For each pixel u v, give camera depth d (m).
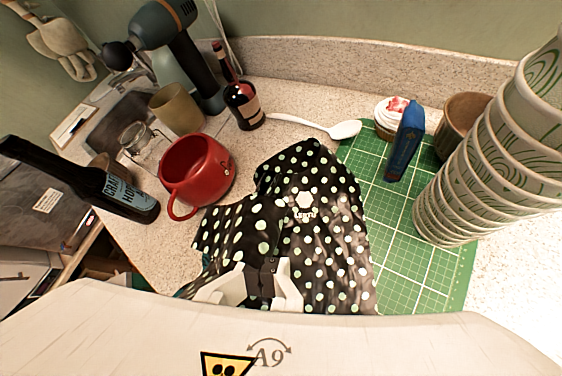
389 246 0.232
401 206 0.250
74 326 0.060
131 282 0.342
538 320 0.159
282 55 0.388
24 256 0.667
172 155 0.325
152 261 0.308
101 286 0.081
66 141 0.661
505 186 0.100
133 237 0.342
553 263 0.175
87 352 0.052
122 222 0.368
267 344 0.057
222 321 0.066
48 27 0.519
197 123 0.406
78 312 0.066
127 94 0.682
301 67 0.392
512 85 0.087
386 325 0.059
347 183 0.271
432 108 0.312
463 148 0.132
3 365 0.050
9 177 0.542
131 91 0.681
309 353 0.053
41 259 0.707
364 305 0.207
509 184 0.098
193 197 0.289
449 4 0.194
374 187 0.272
